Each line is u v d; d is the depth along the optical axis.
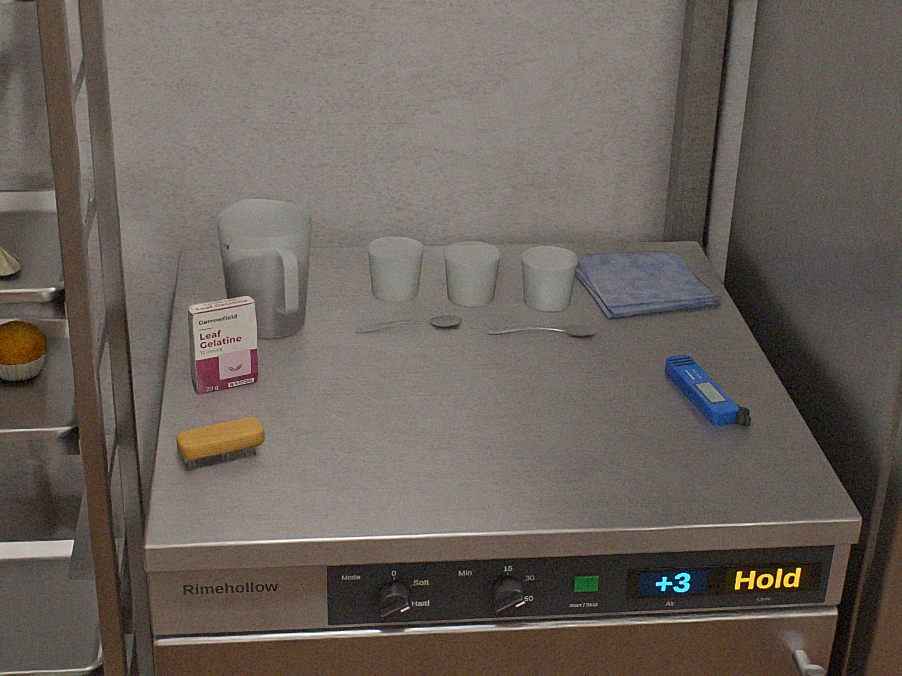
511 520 1.572
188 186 2.206
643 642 1.656
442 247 2.170
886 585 1.659
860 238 1.703
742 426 1.752
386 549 1.547
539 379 1.837
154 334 2.309
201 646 1.596
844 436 1.768
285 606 1.587
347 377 1.829
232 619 1.588
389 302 2.010
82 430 1.662
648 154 2.254
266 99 2.157
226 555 1.530
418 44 2.142
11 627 1.937
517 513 1.584
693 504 1.607
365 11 2.111
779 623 1.664
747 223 2.123
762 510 1.600
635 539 1.574
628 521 1.576
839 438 1.785
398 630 1.617
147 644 2.181
